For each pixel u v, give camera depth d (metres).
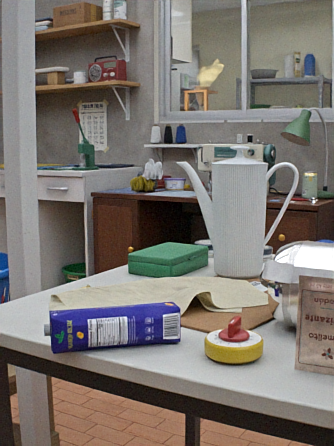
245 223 1.023
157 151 3.266
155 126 3.178
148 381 0.650
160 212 2.893
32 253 1.205
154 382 0.645
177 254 1.098
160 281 0.974
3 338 0.768
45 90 3.410
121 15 3.115
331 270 0.708
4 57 1.139
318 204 2.304
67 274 3.153
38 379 1.247
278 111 2.917
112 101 3.375
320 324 0.620
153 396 0.687
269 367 0.650
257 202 1.025
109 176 3.049
